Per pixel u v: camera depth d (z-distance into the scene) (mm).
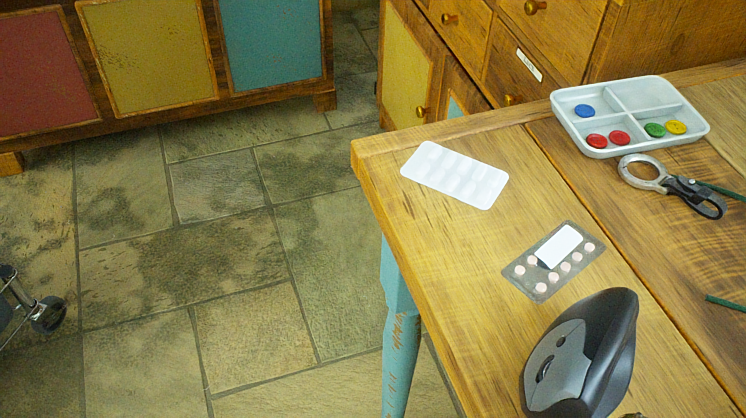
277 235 1521
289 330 1345
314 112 1833
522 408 435
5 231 1513
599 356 395
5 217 1543
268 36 1586
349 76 1953
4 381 1255
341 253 1487
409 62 1369
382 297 1406
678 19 764
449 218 556
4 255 1465
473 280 512
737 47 842
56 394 1239
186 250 1485
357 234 1527
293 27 1591
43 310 1268
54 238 1502
